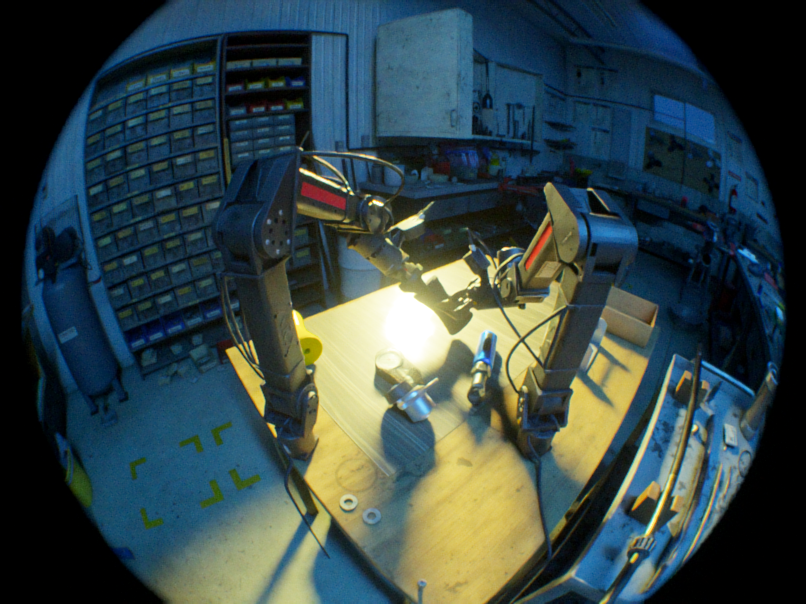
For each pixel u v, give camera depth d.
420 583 0.284
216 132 1.551
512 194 3.080
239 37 1.352
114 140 1.109
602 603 0.189
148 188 1.397
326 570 0.915
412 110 2.059
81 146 1.052
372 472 0.477
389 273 0.666
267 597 0.759
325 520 1.118
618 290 0.896
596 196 0.380
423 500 0.432
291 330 0.414
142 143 1.243
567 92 4.443
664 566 0.212
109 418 1.366
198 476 1.208
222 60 1.342
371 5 1.964
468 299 0.703
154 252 1.543
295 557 0.949
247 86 1.542
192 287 1.802
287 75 1.875
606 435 0.510
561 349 0.393
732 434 0.394
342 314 0.896
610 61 3.538
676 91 2.862
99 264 1.308
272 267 0.353
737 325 2.021
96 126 0.958
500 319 0.875
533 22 3.216
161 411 1.525
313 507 1.109
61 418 1.140
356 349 0.760
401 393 0.570
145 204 1.424
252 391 0.625
